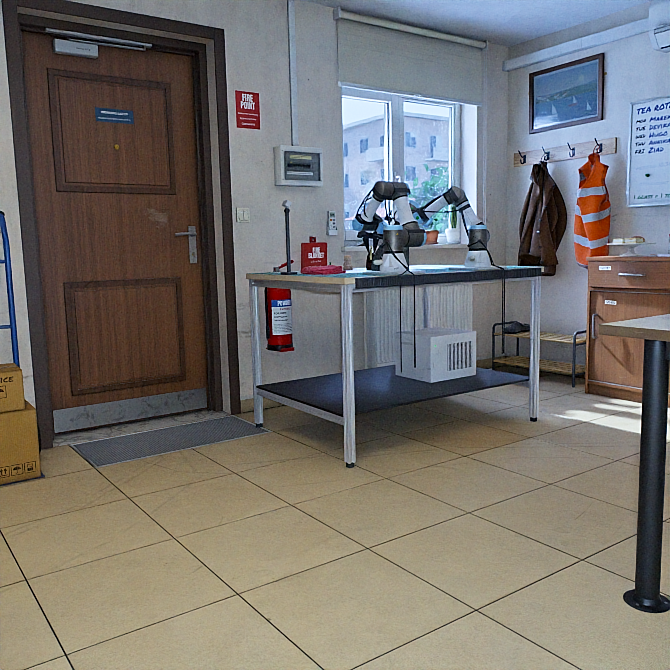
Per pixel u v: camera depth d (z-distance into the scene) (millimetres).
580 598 1797
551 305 4823
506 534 2202
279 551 2118
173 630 1693
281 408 4001
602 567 1964
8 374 2755
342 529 2271
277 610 1774
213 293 3871
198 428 3599
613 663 1518
